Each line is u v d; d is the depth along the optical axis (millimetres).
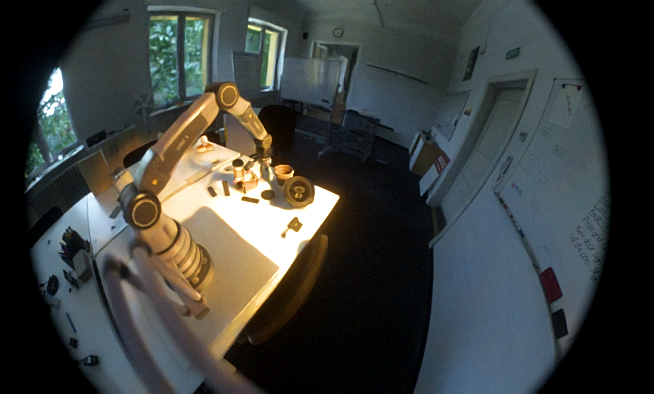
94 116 830
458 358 472
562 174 242
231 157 1118
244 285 491
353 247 1574
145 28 798
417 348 842
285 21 2918
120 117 1273
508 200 675
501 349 268
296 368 722
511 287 428
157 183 265
